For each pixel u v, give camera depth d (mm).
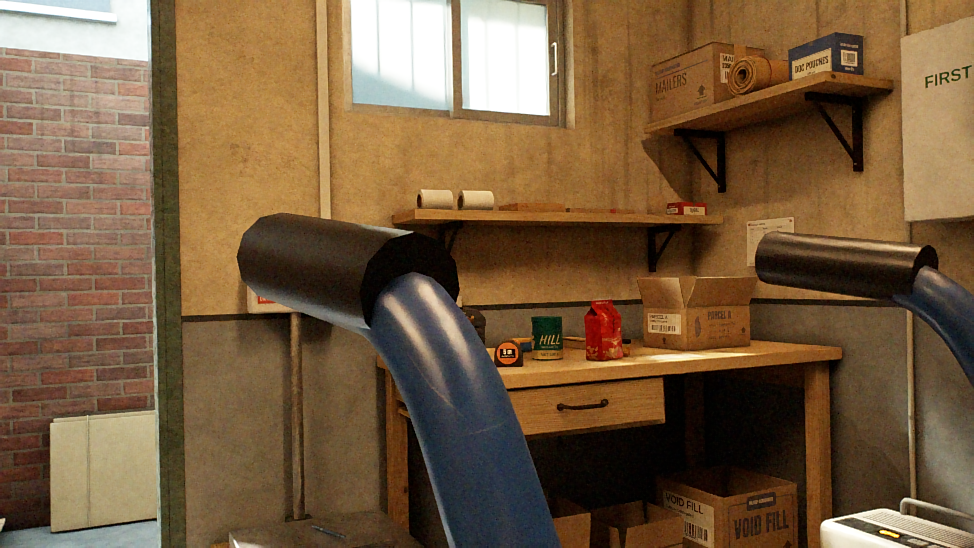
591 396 1902
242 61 2171
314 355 2250
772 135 2504
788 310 2458
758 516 2288
